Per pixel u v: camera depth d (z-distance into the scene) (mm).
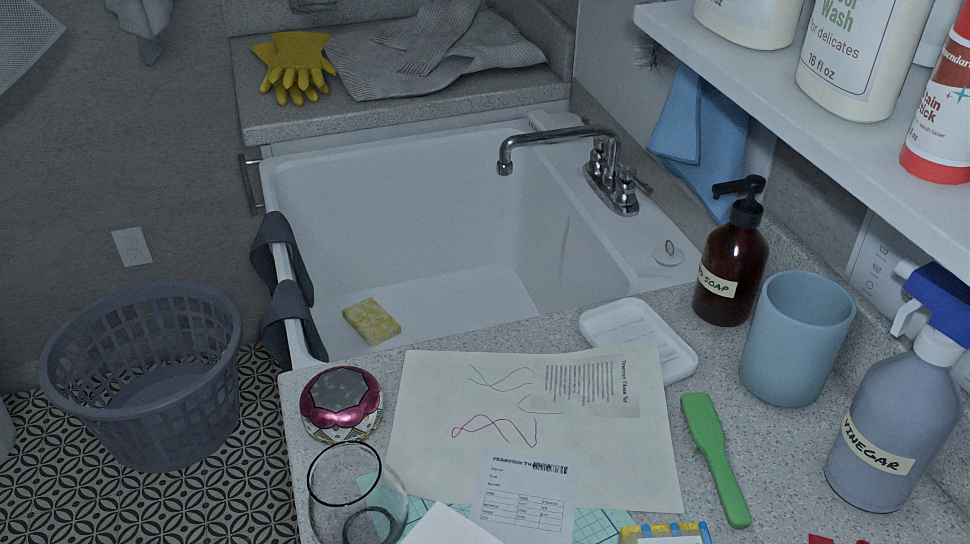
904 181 463
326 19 1669
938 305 599
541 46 1529
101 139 1704
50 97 1614
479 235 1545
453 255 1553
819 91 533
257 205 1448
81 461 1863
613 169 1218
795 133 523
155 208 1849
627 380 828
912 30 477
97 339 1896
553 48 1470
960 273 415
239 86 1442
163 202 1846
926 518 714
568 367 863
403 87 1412
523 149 1421
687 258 1114
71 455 1878
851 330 817
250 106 1377
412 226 1481
